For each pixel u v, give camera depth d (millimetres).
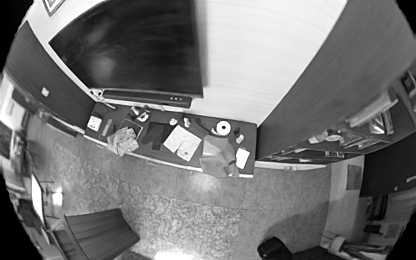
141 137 1041
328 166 1478
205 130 1078
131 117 1051
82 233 446
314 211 1243
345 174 1405
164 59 458
